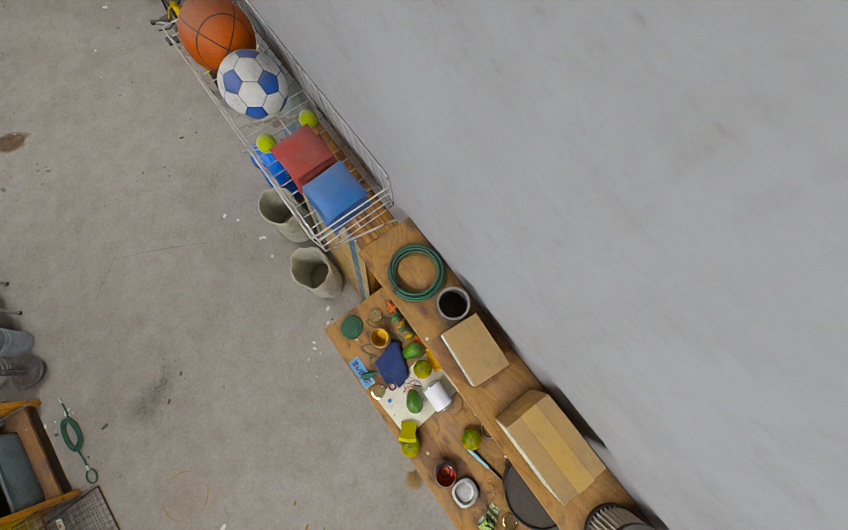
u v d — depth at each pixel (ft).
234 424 7.735
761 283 0.838
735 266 0.868
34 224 8.935
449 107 1.587
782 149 0.643
